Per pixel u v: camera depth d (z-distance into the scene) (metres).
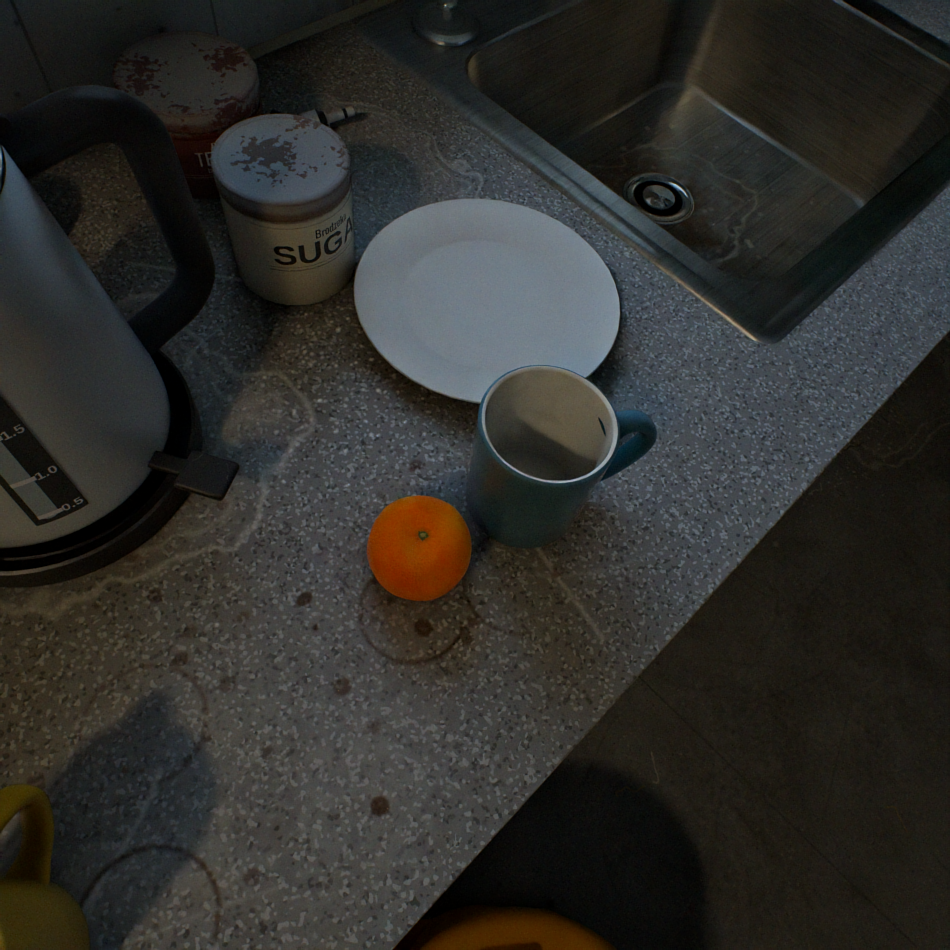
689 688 1.367
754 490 0.508
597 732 1.309
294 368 0.510
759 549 1.523
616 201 0.626
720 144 0.956
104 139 0.329
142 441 0.408
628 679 0.435
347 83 0.661
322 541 0.452
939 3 0.858
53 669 0.399
